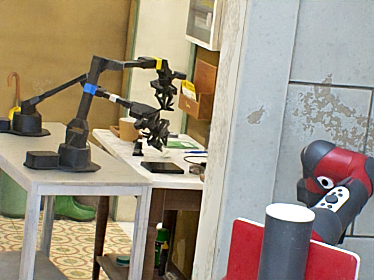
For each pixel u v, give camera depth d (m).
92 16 6.687
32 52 6.628
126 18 6.752
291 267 1.876
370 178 2.714
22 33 6.586
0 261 4.981
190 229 5.442
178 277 5.062
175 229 5.667
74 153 4.330
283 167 3.055
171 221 5.479
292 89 3.012
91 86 4.360
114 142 5.118
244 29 2.929
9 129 4.904
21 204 6.578
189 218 5.465
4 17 6.535
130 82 6.626
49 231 5.335
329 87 3.044
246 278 1.982
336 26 3.010
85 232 6.486
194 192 4.613
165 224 5.479
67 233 6.422
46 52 6.652
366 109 3.091
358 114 3.087
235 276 1.998
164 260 5.183
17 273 4.847
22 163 4.347
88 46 6.720
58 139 4.884
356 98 3.075
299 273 1.886
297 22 2.974
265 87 2.968
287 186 3.071
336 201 2.614
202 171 4.676
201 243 3.158
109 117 6.855
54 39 6.650
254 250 1.967
